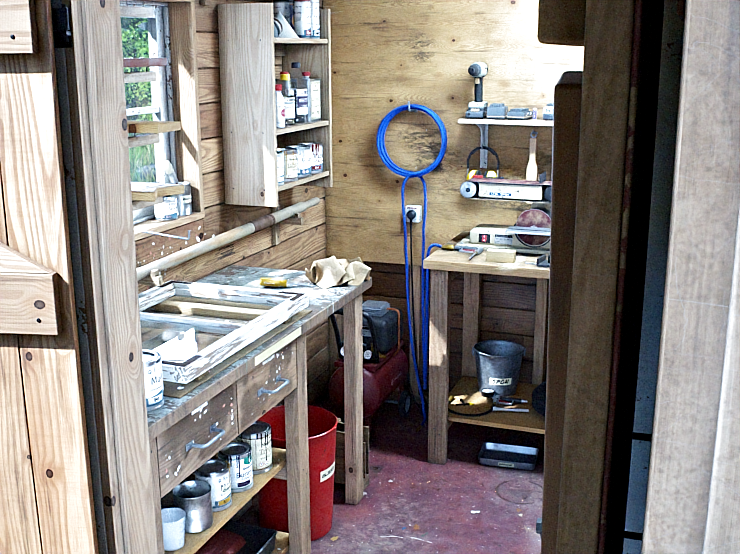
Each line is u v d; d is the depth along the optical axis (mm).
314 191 4146
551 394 816
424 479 3589
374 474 3634
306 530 2933
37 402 1737
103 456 1792
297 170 3540
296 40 3344
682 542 358
